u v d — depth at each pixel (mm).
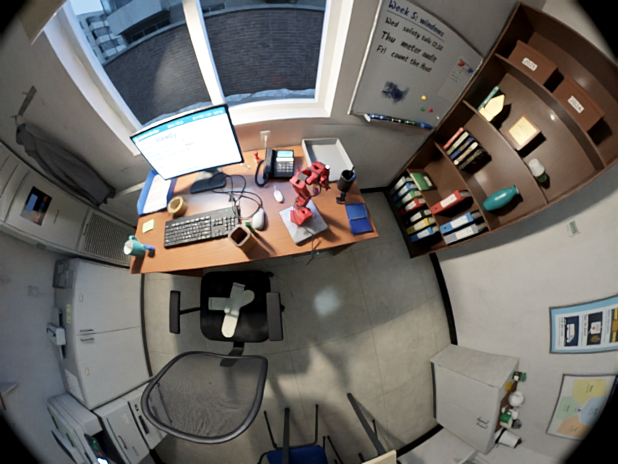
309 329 1106
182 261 565
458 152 756
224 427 187
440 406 583
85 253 582
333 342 1064
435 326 1094
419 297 1231
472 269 893
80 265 453
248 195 722
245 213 680
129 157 576
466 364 603
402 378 886
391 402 776
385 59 422
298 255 1264
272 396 827
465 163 724
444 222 1056
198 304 1111
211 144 554
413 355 983
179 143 495
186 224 618
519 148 332
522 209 436
